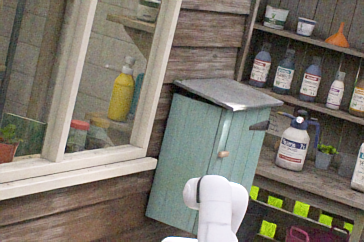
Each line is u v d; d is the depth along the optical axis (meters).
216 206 2.479
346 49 5.115
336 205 4.786
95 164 2.834
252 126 3.273
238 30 3.460
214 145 3.087
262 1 5.459
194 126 3.114
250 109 3.222
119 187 3.013
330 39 5.198
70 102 2.626
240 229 5.221
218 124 3.080
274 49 5.506
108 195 2.963
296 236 5.272
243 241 5.254
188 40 3.136
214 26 3.285
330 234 5.285
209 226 2.468
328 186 4.889
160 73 3.024
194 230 3.132
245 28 3.497
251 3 3.484
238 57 3.513
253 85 5.407
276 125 5.520
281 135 5.510
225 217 2.481
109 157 2.893
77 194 2.807
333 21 5.351
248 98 3.238
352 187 4.927
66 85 2.620
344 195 4.770
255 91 3.397
